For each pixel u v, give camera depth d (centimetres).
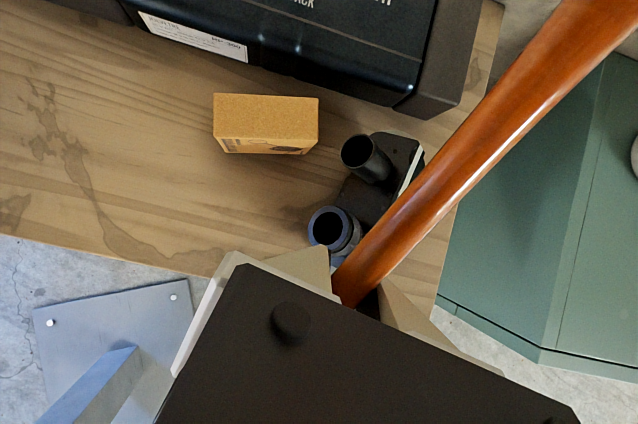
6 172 25.4
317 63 24.9
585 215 35.2
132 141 27.0
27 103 25.7
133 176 27.0
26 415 102.1
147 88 27.3
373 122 30.9
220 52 26.7
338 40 24.5
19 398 101.8
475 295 45.3
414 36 25.6
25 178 25.6
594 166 35.4
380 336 5.3
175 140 27.7
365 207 24.2
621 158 36.1
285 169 29.3
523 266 38.9
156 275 109.2
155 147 27.4
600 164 35.6
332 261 24.6
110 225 26.7
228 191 28.4
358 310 10.9
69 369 103.2
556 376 137.5
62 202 26.1
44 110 25.9
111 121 26.8
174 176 27.6
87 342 104.2
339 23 24.5
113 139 26.8
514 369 133.8
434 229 32.0
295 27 23.9
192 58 27.9
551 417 5.4
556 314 34.5
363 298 10.3
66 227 26.1
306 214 29.7
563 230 35.1
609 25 6.9
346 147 23.0
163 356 108.3
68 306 103.3
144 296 107.3
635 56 36.2
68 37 26.2
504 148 8.2
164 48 27.5
